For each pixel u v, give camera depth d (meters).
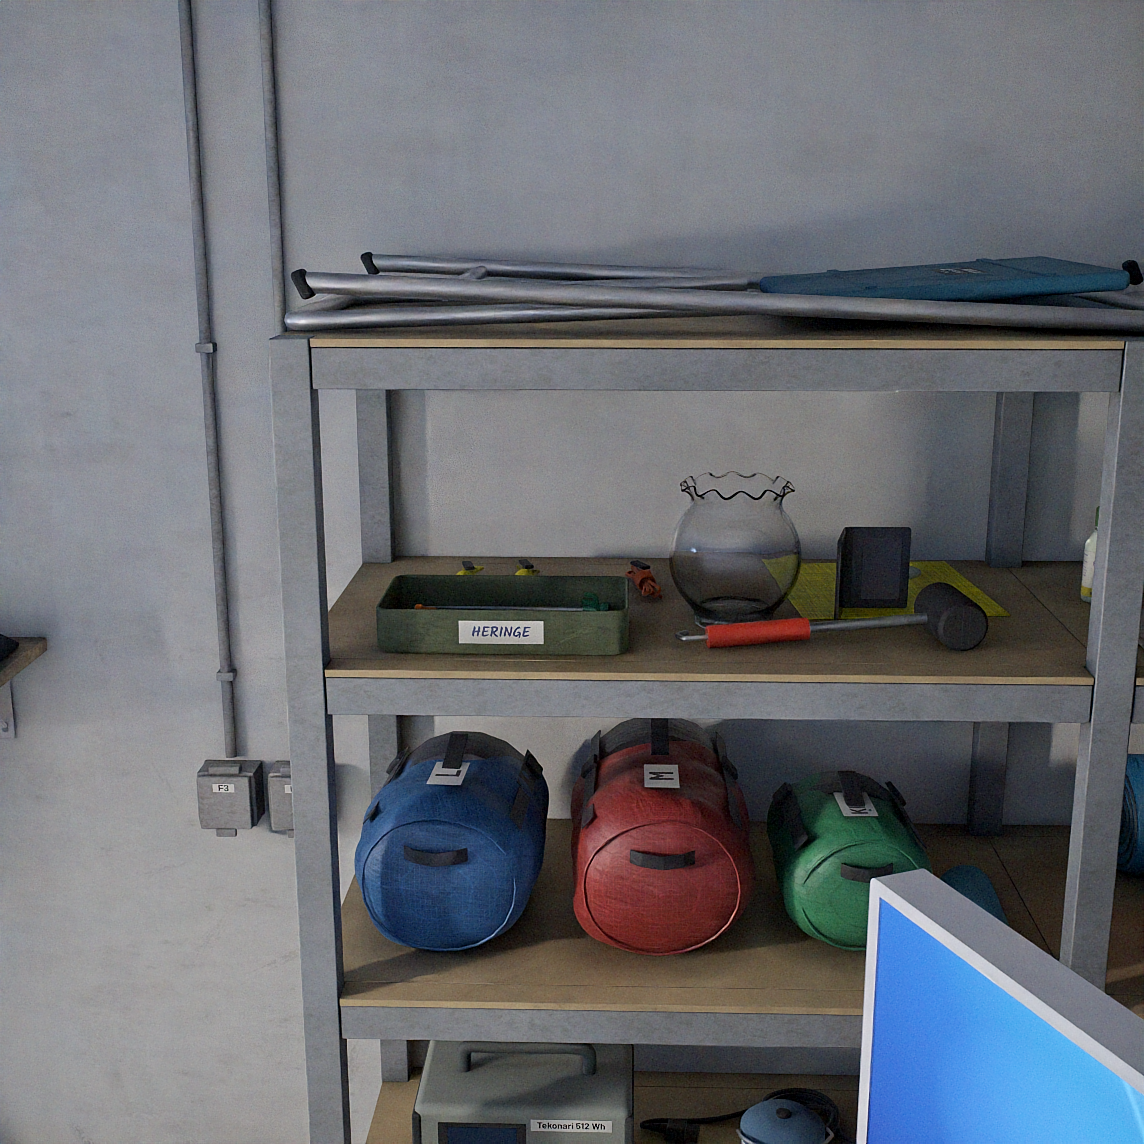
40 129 1.921
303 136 1.912
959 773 2.096
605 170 1.909
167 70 1.897
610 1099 1.866
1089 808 1.568
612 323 1.633
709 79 1.877
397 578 1.734
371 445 1.965
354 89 1.895
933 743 2.087
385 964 1.729
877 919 1.222
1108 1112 0.986
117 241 1.953
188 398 2.002
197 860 2.171
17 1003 2.240
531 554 2.039
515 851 1.705
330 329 1.541
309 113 1.904
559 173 1.912
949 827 2.097
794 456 1.993
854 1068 2.218
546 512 2.023
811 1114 1.858
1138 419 1.465
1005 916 1.763
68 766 2.141
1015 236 1.912
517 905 1.719
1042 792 2.099
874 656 1.602
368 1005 1.656
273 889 2.178
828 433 1.983
